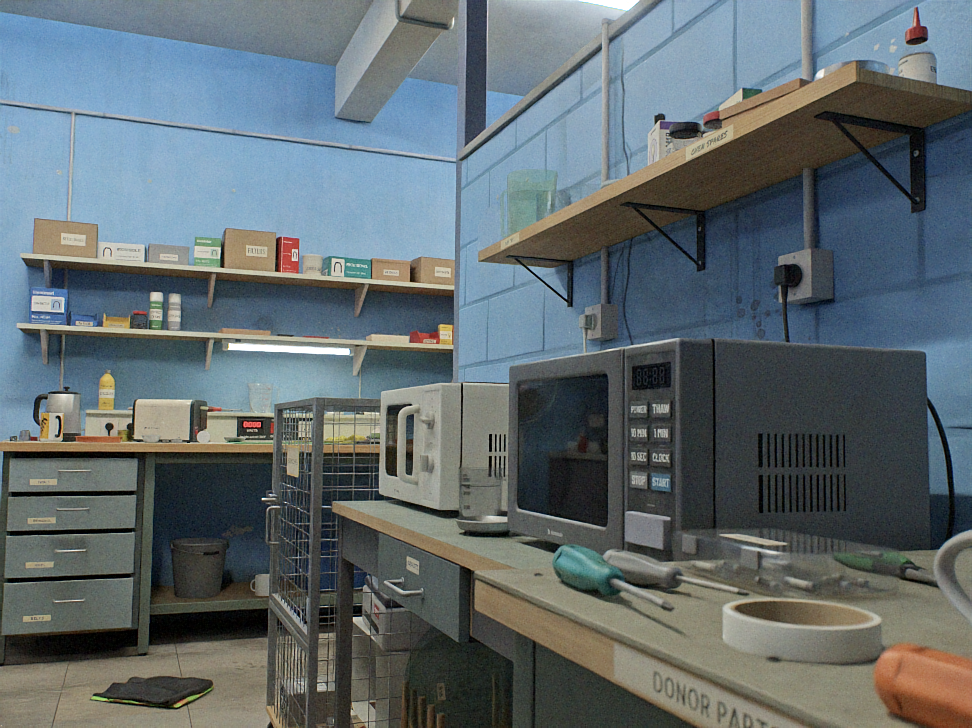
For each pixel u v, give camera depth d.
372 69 4.098
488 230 2.720
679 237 1.759
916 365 1.060
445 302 4.899
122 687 3.114
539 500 1.360
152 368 4.333
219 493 4.411
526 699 0.753
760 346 0.980
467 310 2.870
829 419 1.008
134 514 3.627
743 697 0.446
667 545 0.943
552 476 1.371
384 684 2.375
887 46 1.285
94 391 4.233
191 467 4.370
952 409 1.159
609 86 2.051
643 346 1.008
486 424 1.727
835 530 1.002
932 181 1.203
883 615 0.621
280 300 4.575
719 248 1.637
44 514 3.509
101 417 4.054
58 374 4.182
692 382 0.945
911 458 1.048
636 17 1.935
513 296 2.525
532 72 4.805
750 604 0.563
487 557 1.169
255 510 4.468
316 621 2.071
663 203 1.630
